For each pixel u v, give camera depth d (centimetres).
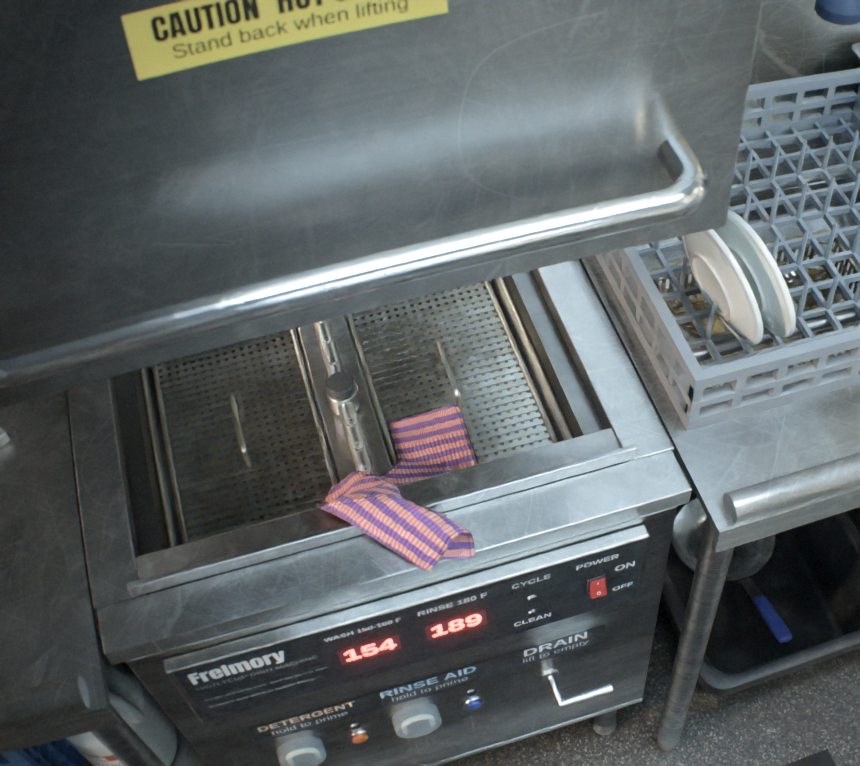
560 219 80.6
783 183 167.0
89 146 67.1
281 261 82.0
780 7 164.6
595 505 131.4
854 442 139.1
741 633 216.6
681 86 82.9
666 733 193.1
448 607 130.5
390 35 70.0
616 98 81.6
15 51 59.4
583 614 150.3
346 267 76.7
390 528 123.8
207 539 125.1
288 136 73.2
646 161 88.0
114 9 60.3
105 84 64.1
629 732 203.5
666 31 78.1
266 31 66.0
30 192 67.8
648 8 75.9
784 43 170.9
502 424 150.8
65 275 74.5
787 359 133.8
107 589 120.1
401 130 76.7
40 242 71.3
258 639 123.0
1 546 122.0
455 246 78.6
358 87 72.3
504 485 129.7
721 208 95.8
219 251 78.8
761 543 226.9
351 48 69.6
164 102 67.0
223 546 124.7
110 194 70.8
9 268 71.8
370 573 124.1
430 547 123.1
